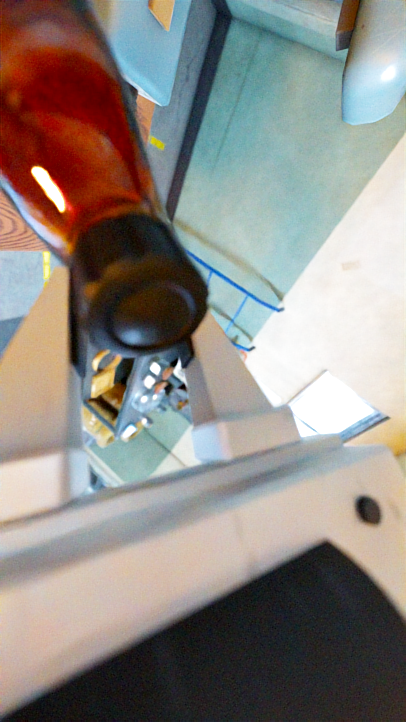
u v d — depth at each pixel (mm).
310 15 814
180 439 2698
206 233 1516
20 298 1177
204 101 1216
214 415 59
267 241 1354
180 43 204
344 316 1320
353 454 58
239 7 968
